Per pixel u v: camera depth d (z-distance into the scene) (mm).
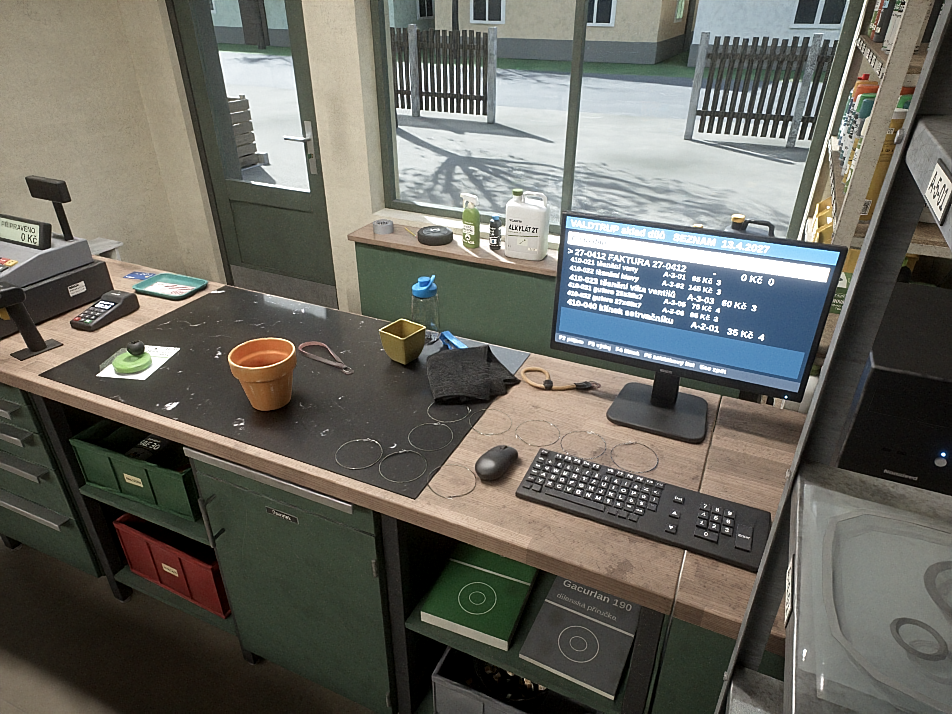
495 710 1510
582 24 2729
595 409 1459
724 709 941
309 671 1712
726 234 1227
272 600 1622
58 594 2131
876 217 555
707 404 1457
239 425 1392
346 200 3501
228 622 1871
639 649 1169
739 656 882
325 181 3502
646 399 1471
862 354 634
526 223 2881
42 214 3415
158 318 1845
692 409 1437
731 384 1339
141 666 1905
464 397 1466
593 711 1634
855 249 1795
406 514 1190
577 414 1441
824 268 1179
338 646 1587
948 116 516
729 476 1260
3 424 1795
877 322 615
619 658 1364
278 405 1439
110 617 2052
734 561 1058
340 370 1597
